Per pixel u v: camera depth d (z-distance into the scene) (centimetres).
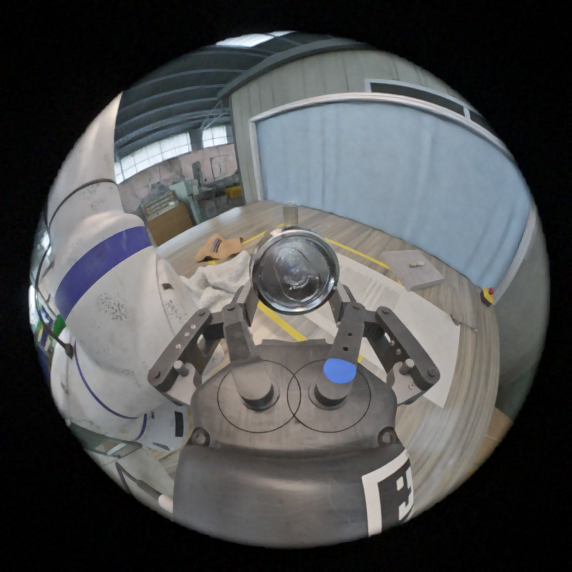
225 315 8.8
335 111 45.2
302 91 54.5
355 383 5.2
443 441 11.9
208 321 8.8
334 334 38.3
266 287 10.8
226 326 7.3
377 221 76.6
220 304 46.7
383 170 55.5
